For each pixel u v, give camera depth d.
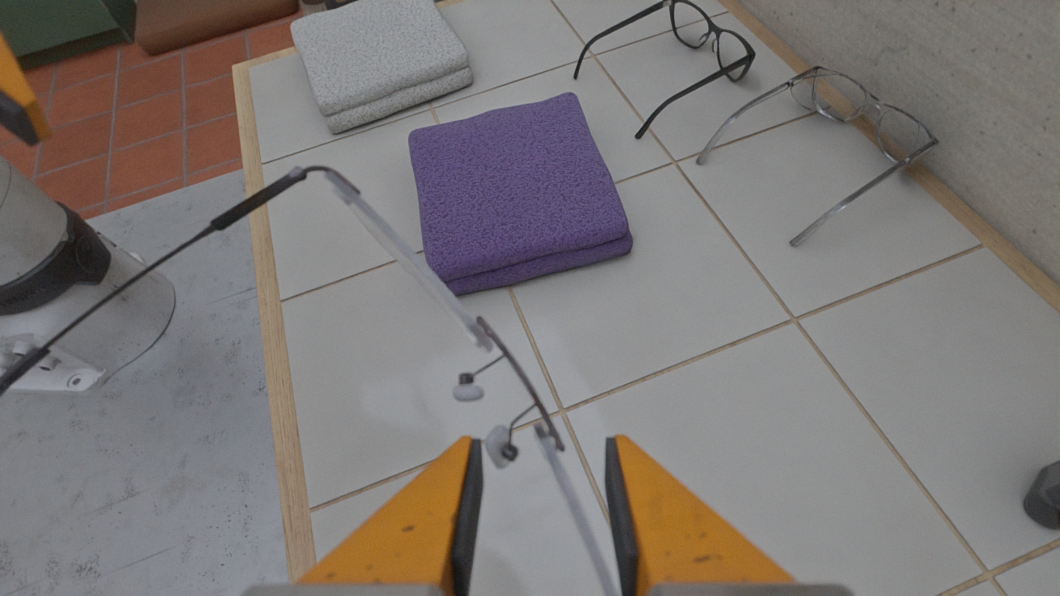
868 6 0.535
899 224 0.497
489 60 0.693
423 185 0.533
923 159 0.537
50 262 0.530
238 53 2.181
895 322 0.447
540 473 0.413
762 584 0.077
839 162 0.543
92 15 2.170
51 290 0.541
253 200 0.134
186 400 0.594
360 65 0.651
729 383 0.435
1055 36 0.398
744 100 0.605
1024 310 0.441
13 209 0.498
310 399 0.467
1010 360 0.420
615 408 0.434
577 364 0.458
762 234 0.507
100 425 0.589
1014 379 0.412
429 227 0.501
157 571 0.502
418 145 0.561
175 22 2.186
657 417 0.426
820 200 0.521
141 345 0.629
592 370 0.453
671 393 0.435
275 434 0.455
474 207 0.509
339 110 0.630
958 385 0.415
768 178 0.542
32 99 0.092
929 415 0.405
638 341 0.463
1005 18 0.425
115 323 0.603
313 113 0.674
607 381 0.447
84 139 1.989
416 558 0.086
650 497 0.099
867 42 0.550
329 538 0.405
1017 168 0.456
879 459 0.393
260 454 0.552
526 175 0.521
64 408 0.605
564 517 0.395
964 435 0.395
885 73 0.543
